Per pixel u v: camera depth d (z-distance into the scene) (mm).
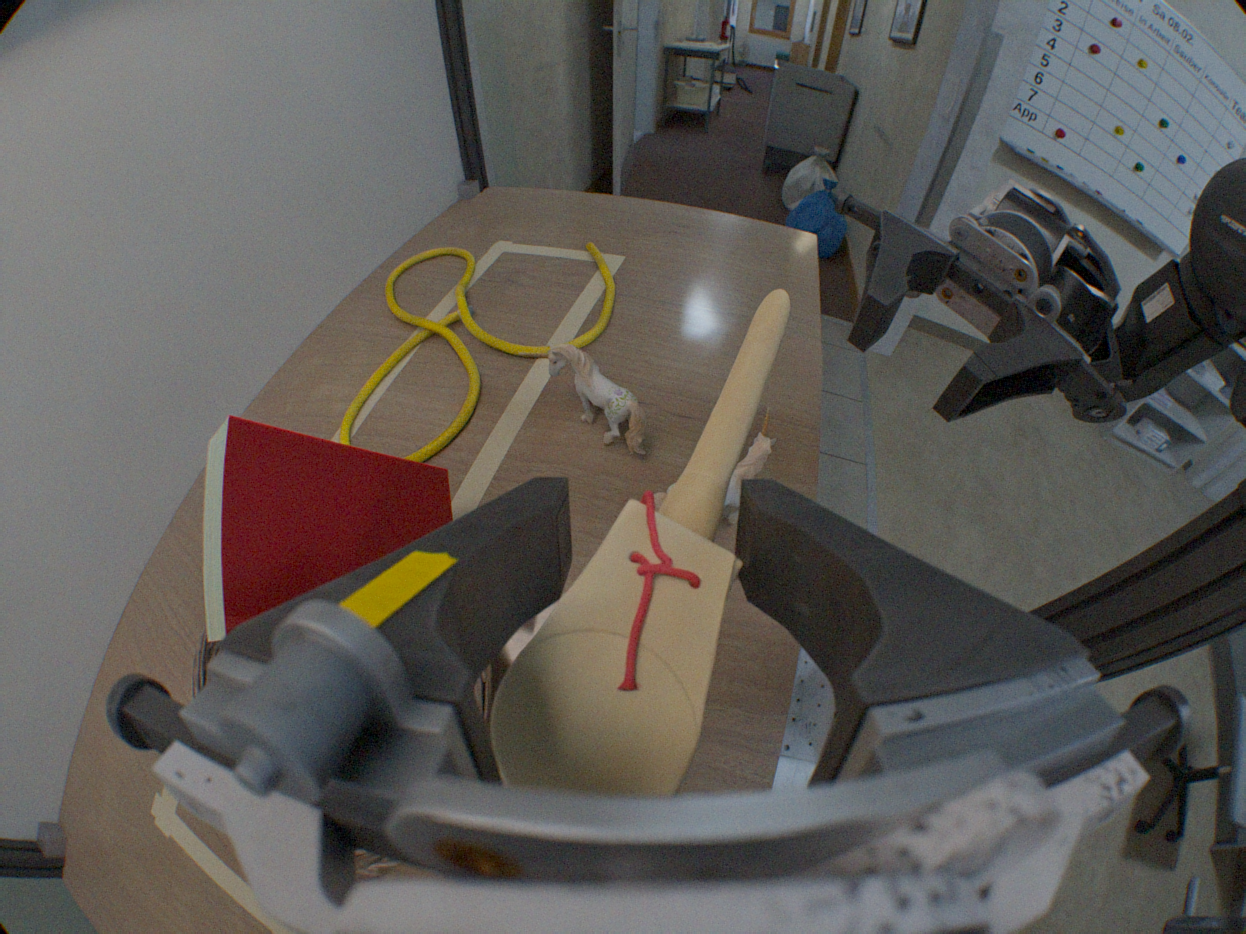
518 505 98
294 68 355
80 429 263
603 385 448
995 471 1395
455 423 492
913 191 1243
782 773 527
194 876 200
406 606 60
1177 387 1253
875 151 1706
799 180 2225
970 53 716
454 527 86
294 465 236
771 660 373
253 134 359
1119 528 1254
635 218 801
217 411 474
